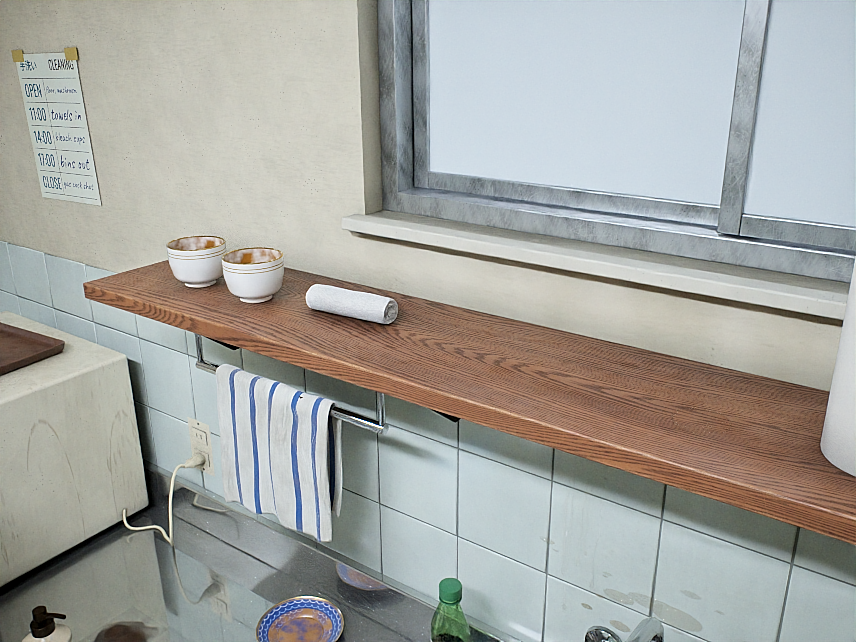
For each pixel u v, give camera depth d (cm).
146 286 115.4
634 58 92.0
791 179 83.4
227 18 116.8
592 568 106.1
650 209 95.4
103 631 131.5
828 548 86.3
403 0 105.3
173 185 135.8
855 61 76.9
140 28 128.9
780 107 82.0
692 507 94.6
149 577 144.4
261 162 121.4
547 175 102.9
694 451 70.0
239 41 116.7
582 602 108.9
